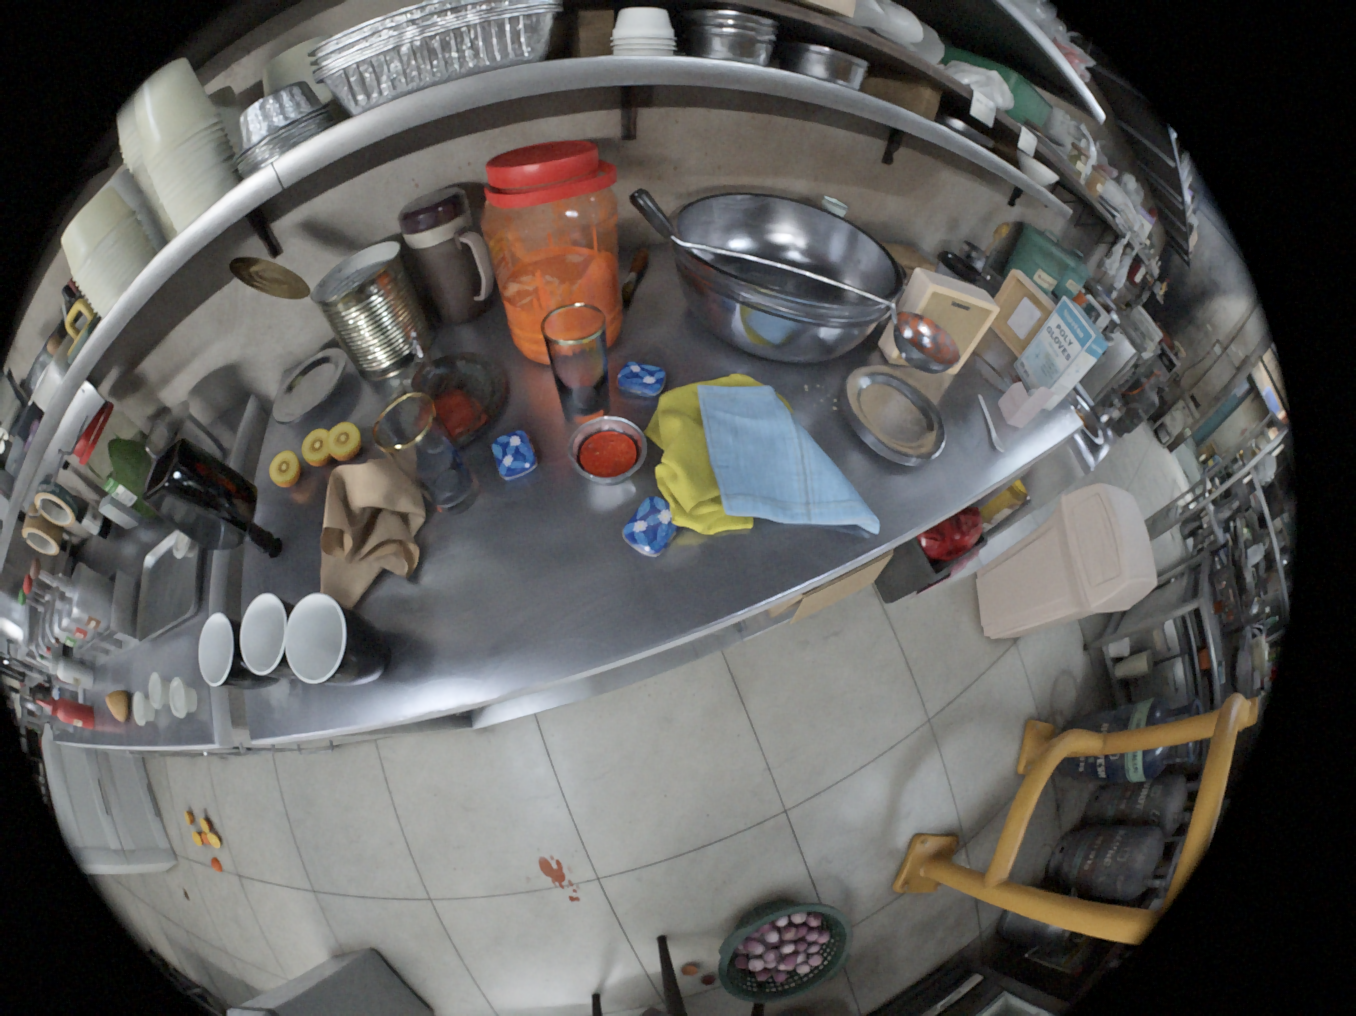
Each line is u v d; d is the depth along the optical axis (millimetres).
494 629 378
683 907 810
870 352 559
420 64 132
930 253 859
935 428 458
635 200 371
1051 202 307
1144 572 479
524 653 368
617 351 544
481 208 517
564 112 406
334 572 381
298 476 449
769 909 728
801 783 981
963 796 878
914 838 832
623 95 398
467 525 428
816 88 205
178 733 269
